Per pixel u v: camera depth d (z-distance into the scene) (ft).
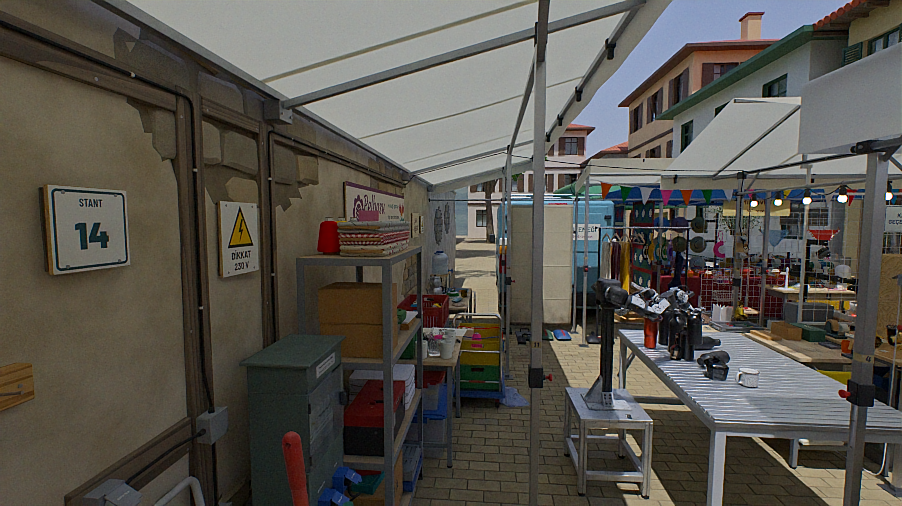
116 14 3.045
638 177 17.772
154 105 3.559
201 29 3.631
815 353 8.706
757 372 7.030
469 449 9.523
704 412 6.187
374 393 6.680
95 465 3.057
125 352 3.314
